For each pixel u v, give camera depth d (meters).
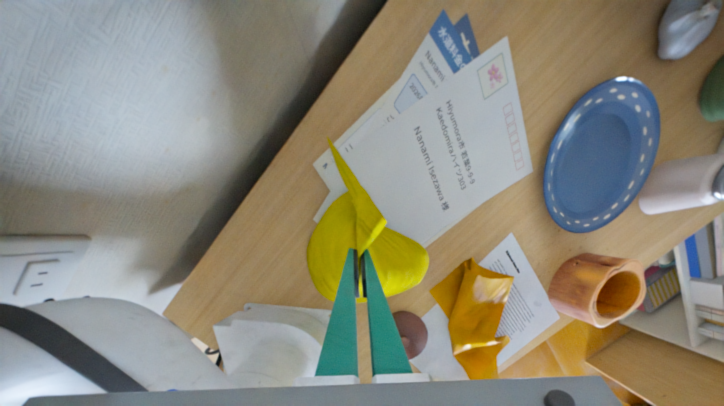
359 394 0.052
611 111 0.310
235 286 0.372
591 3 0.269
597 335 1.427
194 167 0.258
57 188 0.175
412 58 0.275
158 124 0.197
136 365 0.155
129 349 0.153
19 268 0.187
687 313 0.980
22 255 0.182
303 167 0.312
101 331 0.145
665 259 1.010
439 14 0.262
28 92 0.131
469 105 0.298
